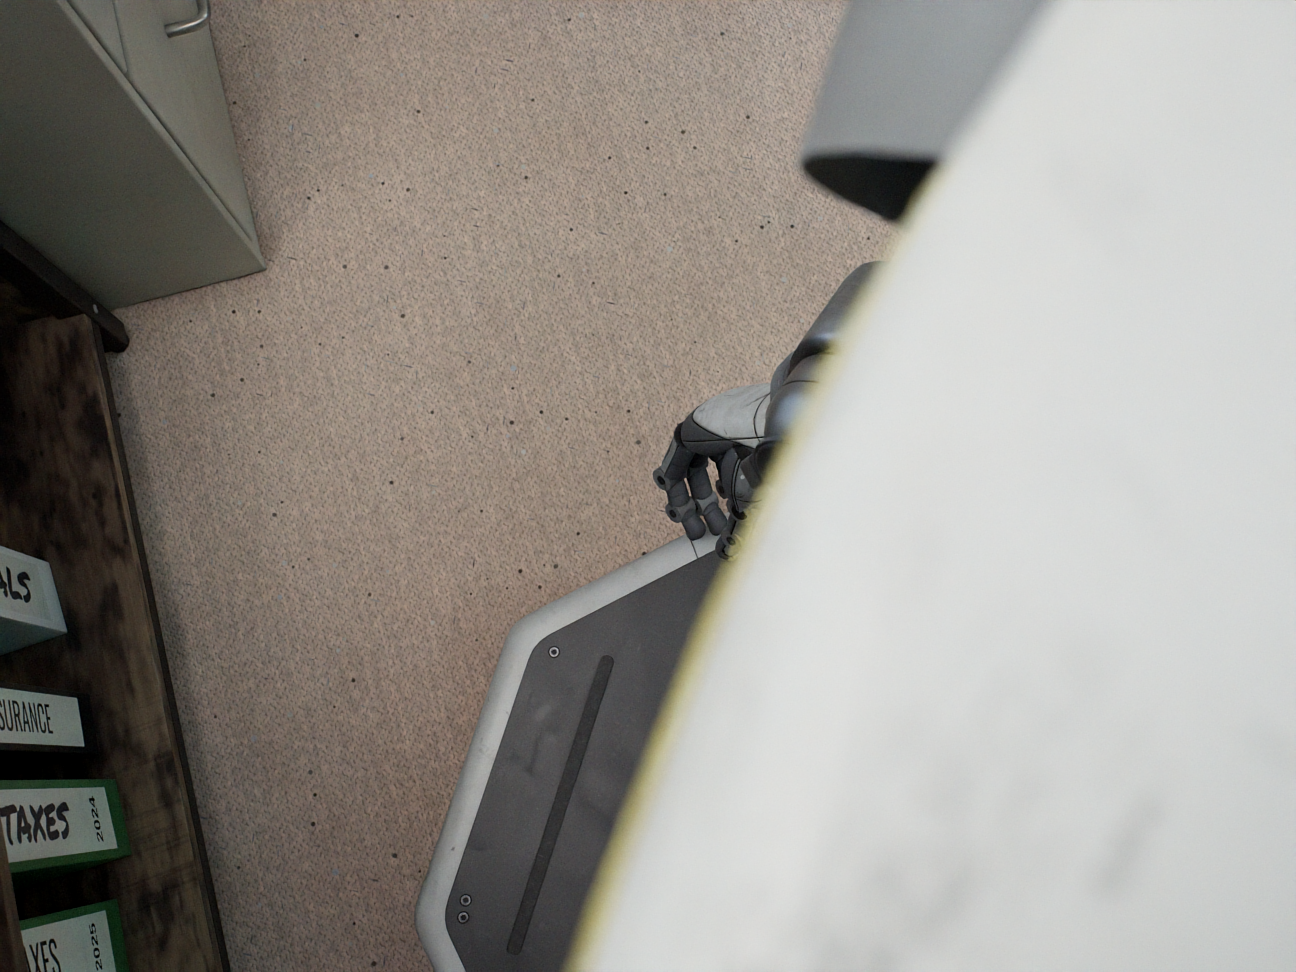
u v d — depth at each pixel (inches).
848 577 4.04
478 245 54.53
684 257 54.32
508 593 52.00
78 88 39.28
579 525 52.43
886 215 10.07
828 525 4.11
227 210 50.07
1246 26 4.29
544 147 55.24
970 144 4.53
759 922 3.84
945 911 3.81
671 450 38.76
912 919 3.81
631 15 56.24
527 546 52.31
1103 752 3.89
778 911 3.84
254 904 50.06
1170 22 4.31
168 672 48.26
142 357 53.88
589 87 55.69
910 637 3.95
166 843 46.03
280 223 54.81
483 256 54.44
